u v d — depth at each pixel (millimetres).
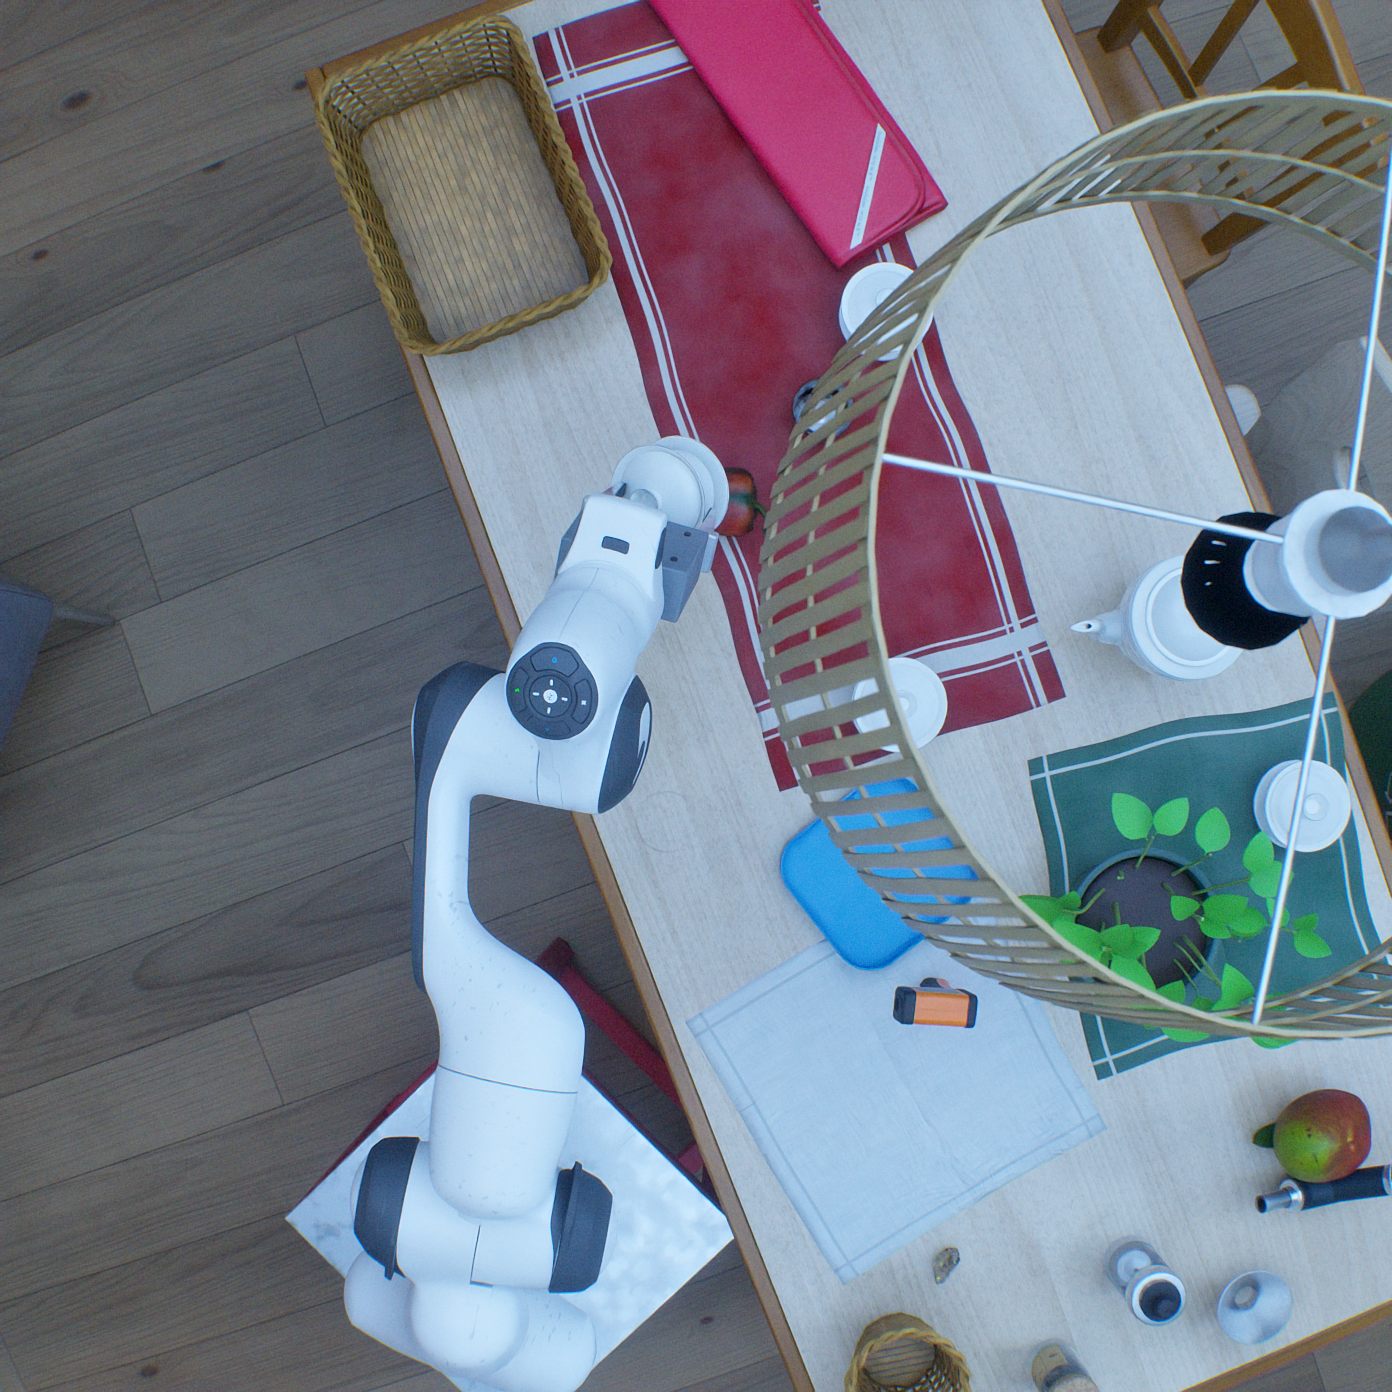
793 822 1884
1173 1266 1874
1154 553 1887
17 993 2636
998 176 1894
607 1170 1982
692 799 1885
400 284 1844
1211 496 1887
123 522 2647
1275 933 620
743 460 1890
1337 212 2644
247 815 2638
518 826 2636
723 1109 1880
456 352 1891
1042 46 1897
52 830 2640
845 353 849
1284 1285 1817
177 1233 2628
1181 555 1723
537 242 1889
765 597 850
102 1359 2625
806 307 1892
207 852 2638
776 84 1864
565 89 1898
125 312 2652
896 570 1887
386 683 2640
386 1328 1580
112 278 2653
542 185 1891
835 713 708
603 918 2633
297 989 2634
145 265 2653
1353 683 2632
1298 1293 1872
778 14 1866
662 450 1551
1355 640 2633
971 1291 1875
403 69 1818
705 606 1889
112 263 2654
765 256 1894
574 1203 1335
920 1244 1876
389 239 1873
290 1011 2633
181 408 2649
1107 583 1886
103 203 2656
